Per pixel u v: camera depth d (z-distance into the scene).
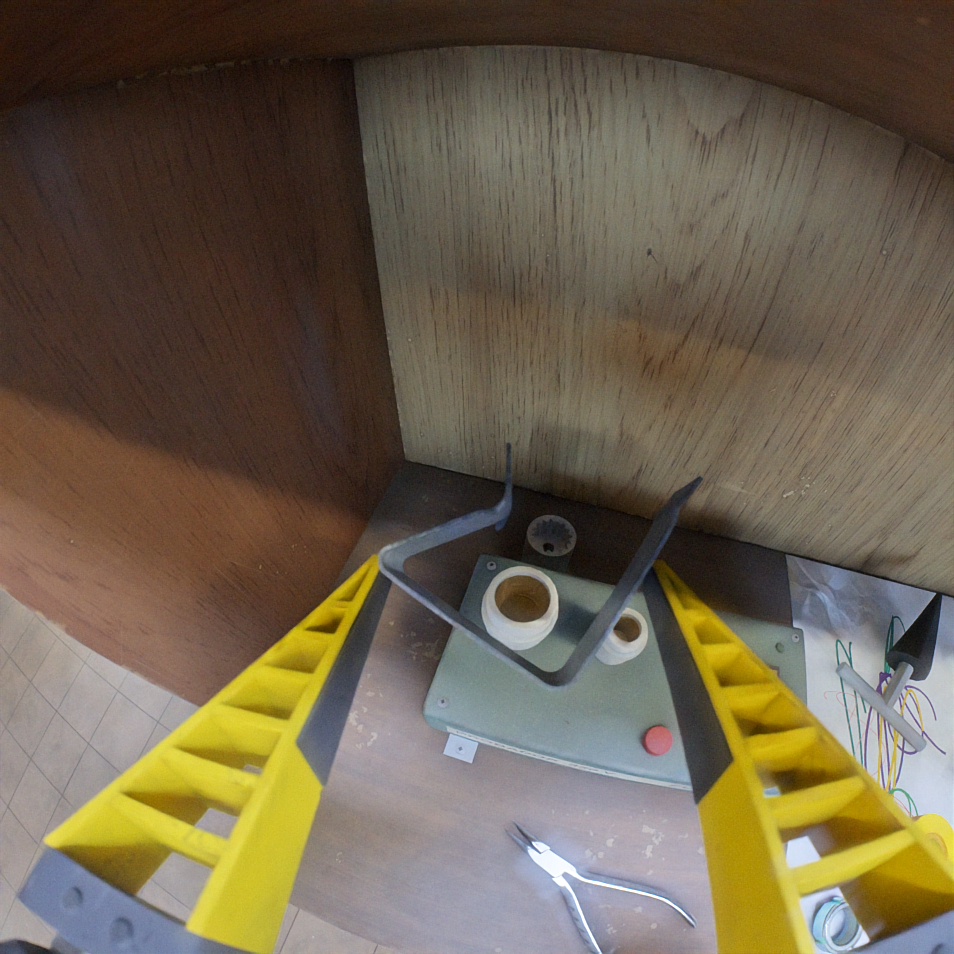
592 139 0.161
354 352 0.259
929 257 0.122
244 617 0.210
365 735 0.239
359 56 0.150
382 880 0.182
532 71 0.144
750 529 0.309
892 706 0.198
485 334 0.269
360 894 0.175
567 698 0.211
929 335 0.147
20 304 0.074
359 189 0.208
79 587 0.112
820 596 0.279
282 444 0.213
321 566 0.284
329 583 0.301
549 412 0.299
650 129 0.148
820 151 0.119
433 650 0.276
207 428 0.160
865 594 0.274
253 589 0.214
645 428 0.280
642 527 0.335
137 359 0.119
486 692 0.216
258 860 0.053
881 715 0.203
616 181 0.173
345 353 0.249
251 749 0.079
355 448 0.293
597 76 0.137
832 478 0.243
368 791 0.217
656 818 0.196
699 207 0.167
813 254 0.156
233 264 0.147
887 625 0.252
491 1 0.067
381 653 0.275
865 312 0.161
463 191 0.202
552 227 0.203
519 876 0.182
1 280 0.066
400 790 0.217
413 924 0.164
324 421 0.247
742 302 0.192
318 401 0.235
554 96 0.151
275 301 0.178
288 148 0.148
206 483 0.166
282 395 0.203
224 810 0.072
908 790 0.164
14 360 0.077
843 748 0.054
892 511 0.236
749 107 0.121
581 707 0.207
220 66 0.097
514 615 0.223
